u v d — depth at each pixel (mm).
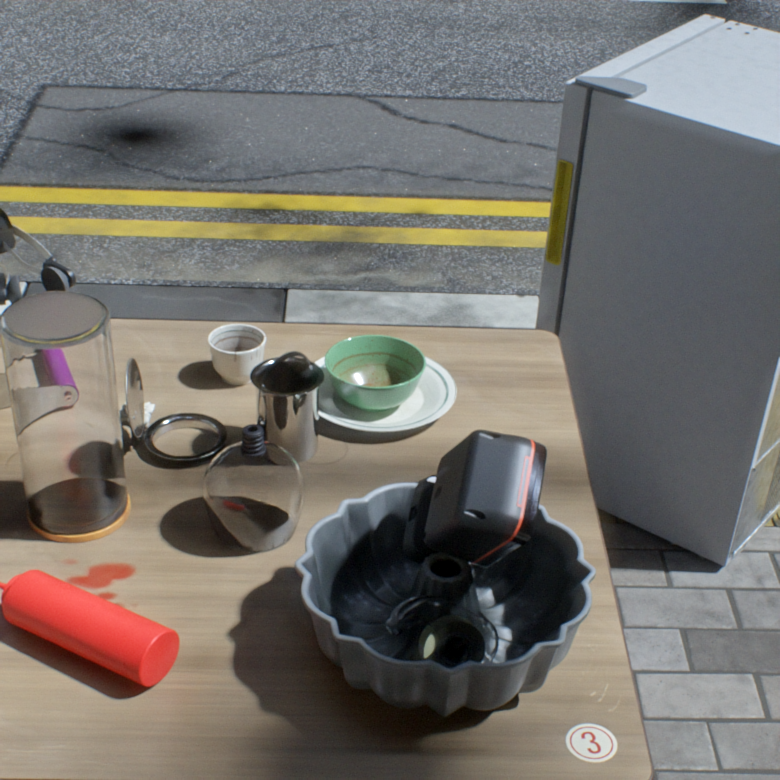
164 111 4115
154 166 3786
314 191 3695
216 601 1286
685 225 2161
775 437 2352
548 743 1156
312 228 3517
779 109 2112
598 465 2521
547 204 3692
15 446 1476
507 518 1136
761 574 2459
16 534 1354
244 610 1277
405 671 1109
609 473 2513
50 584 1216
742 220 2093
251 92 4270
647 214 2195
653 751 2101
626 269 2272
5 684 1187
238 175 3760
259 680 1203
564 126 2215
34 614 1202
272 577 1317
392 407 1535
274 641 1244
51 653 1220
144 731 1149
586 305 2361
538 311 2435
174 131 3993
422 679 1119
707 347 2245
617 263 2278
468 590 1196
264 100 4220
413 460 1484
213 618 1266
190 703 1178
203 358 1638
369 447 1501
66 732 1145
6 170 3726
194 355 1643
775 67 2268
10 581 1232
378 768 1126
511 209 3657
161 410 1543
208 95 4235
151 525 1374
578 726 1173
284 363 1465
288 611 1278
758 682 2237
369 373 1592
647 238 2217
